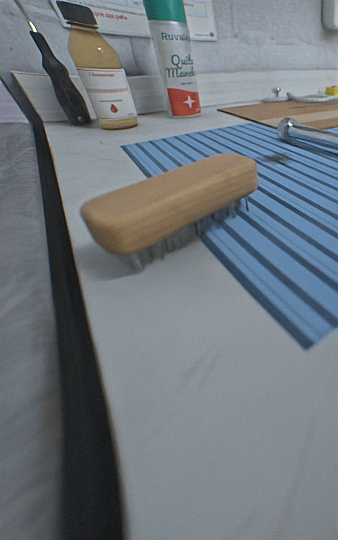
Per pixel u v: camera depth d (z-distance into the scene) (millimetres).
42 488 67
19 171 223
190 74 404
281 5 556
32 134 327
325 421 81
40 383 85
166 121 410
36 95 362
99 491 83
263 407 83
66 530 66
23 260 131
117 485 95
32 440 73
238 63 549
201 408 81
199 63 498
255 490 66
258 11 530
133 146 298
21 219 162
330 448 75
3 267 127
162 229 127
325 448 75
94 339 99
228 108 487
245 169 163
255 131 364
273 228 170
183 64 390
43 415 78
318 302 123
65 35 371
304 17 604
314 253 152
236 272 135
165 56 376
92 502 78
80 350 119
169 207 126
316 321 114
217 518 62
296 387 90
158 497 64
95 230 111
